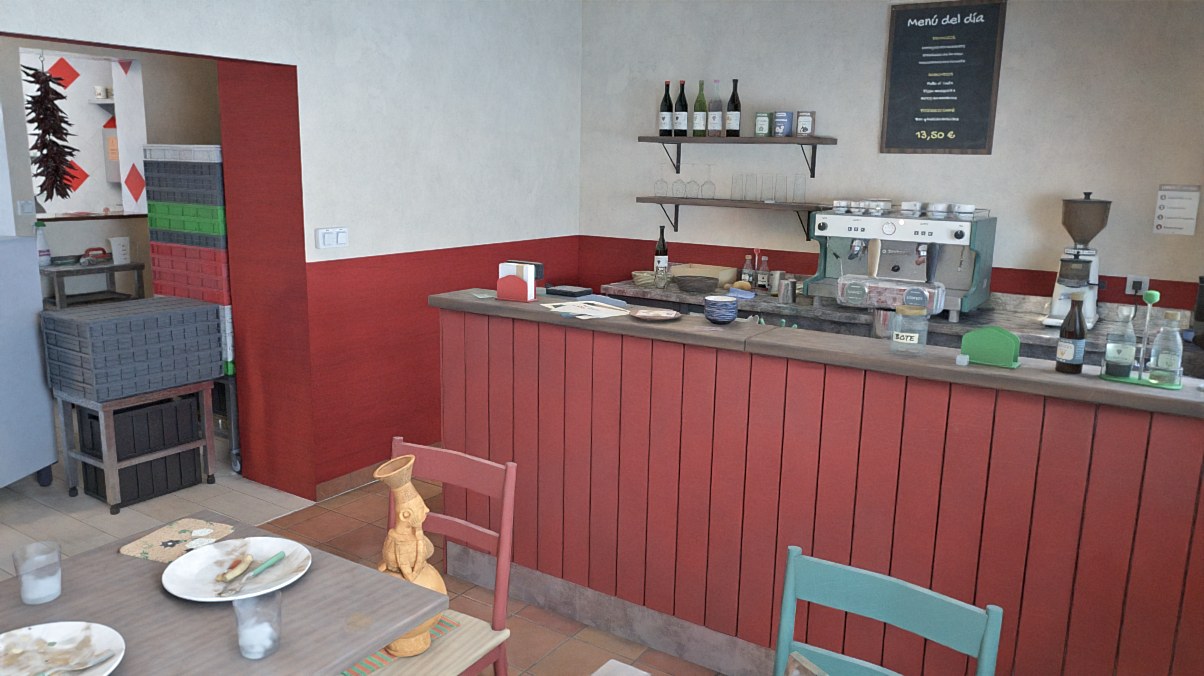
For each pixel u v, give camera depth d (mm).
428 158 4385
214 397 4529
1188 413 1940
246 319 4150
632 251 5342
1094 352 3550
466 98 4555
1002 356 2211
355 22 3915
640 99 5156
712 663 2795
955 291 3996
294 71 3709
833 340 2504
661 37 5022
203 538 1909
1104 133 3913
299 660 1464
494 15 4653
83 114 7759
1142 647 2107
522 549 3156
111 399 3814
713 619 2757
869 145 4479
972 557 2292
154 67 5999
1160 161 3815
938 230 3888
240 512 3940
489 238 4838
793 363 2483
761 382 2546
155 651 1481
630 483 2854
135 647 1492
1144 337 2069
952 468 2286
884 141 4409
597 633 3000
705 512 2716
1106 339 3548
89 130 7817
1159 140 3806
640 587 2895
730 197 4938
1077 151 3980
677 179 5102
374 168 4107
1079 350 2140
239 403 4282
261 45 3546
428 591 1704
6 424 3895
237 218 4072
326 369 4019
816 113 4602
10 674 1394
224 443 4862
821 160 4625
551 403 2983
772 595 2633
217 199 4134
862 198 4349
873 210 4086
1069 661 2201
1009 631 2270
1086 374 2156
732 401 2606
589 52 5297
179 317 4020
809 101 4613
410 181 4304
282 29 3616
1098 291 4018
